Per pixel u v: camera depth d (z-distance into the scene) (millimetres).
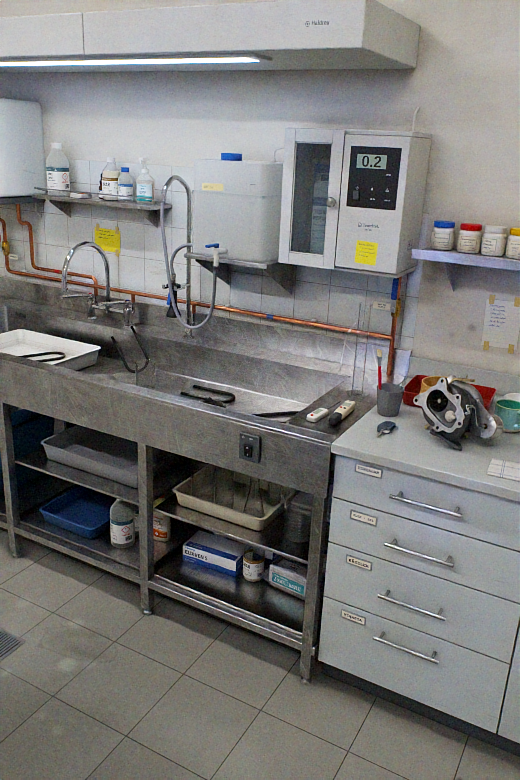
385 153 2158
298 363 2666
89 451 2864
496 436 1964
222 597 2434
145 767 1961
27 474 3153
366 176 2207
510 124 2178
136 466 2752
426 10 2206
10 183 3015
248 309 2843
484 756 2046
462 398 1915
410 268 2384
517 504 1775
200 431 2190
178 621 2561
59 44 2336
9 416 2698
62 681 2256
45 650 2388
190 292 2872
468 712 2023
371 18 1866
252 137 2623
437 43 2216
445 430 1939
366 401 2299
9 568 2828
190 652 2409
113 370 2957
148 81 2779
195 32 2079
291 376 2664
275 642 2476
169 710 2161
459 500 1851
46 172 3175
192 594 2462
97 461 2620
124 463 2773
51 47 2355
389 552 2004
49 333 3253
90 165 3039
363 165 2202
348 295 2608
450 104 2248
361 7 1826
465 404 1936
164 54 2181
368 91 2364
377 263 2271
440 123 2279
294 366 2647
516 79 2135
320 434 2020
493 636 1914
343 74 2390
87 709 2151
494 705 1973
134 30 2179
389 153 2152
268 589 2489
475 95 2204
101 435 3023
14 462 2770
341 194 2266
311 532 2099
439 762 2019
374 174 2193
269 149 2603
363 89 2371
